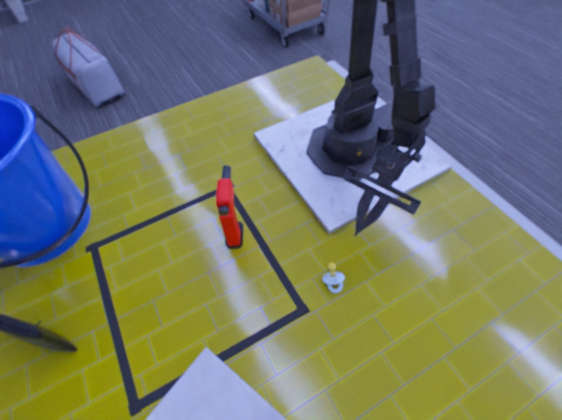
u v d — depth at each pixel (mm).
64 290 680
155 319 638
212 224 759
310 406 545
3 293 681
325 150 832
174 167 866
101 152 909
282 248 716
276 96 1020
